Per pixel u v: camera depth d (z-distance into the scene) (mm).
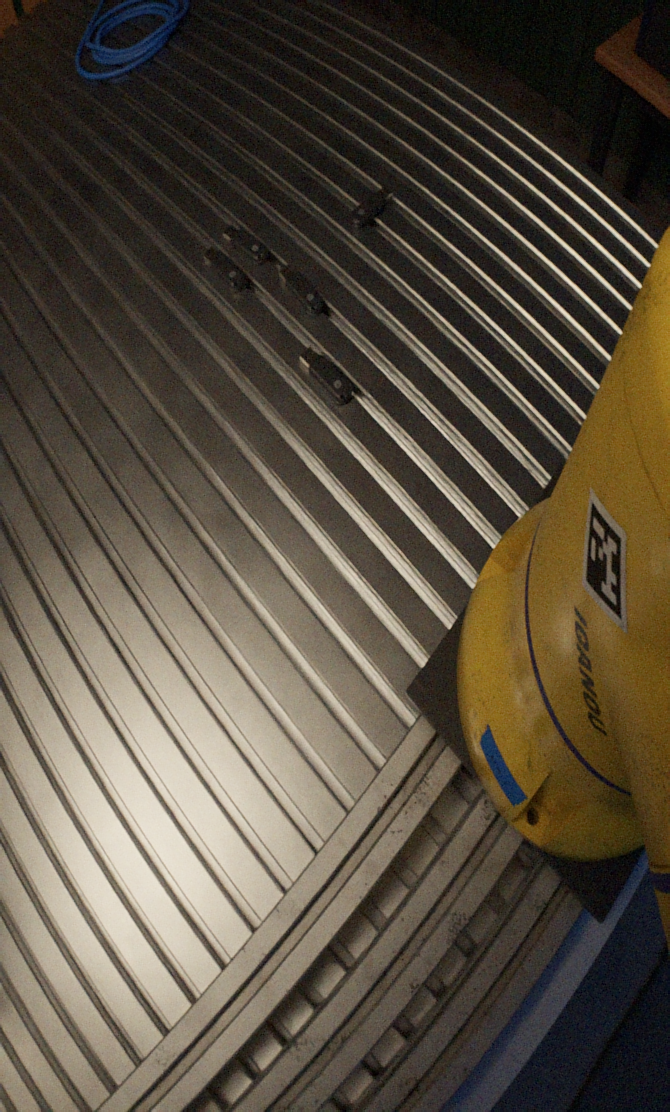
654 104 992
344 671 468
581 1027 1041
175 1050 348
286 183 630
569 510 248
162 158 660
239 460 525
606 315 566
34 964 406
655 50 970
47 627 484
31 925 408
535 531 339
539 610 291
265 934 374
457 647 423
